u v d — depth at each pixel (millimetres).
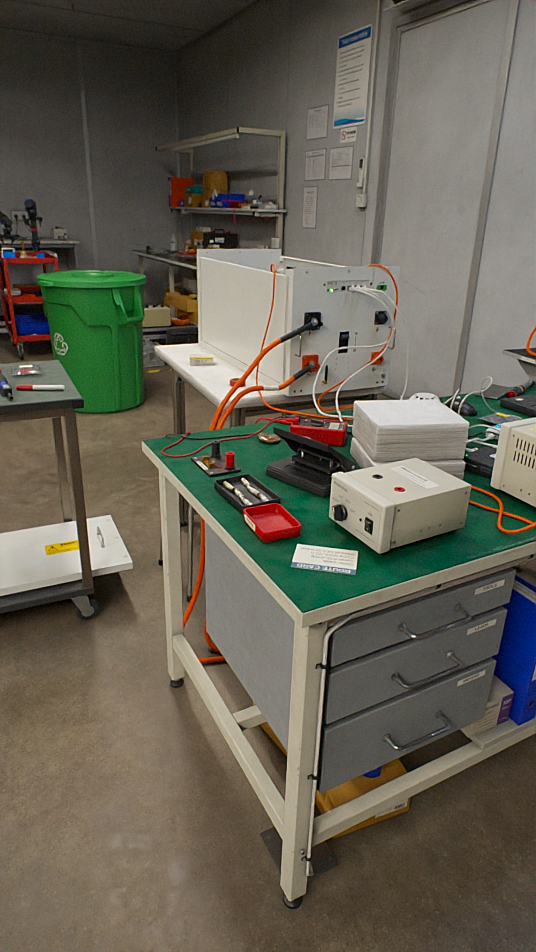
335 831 1188
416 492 1036
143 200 7731
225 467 1338
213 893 1237
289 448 1482
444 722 1183
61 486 2261
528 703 1376
